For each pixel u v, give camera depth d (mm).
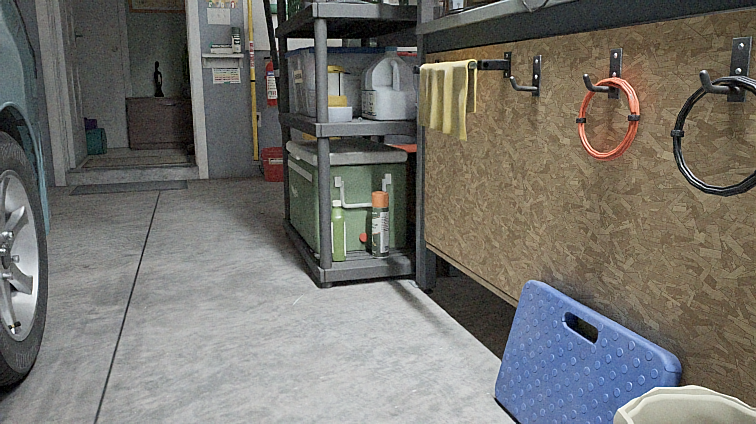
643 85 1022
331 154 2303
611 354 1074
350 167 2330
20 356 1443
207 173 4788
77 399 1420
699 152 918
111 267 2461
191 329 1823
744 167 844
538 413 1231
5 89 1413
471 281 2239
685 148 943
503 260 1534
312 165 2348
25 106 1592
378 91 2163
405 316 1908
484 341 1717
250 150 4860
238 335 1776
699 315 938
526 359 1303
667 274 997
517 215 1452
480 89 1595
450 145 1804
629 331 1073
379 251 2289
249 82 4762
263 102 4819
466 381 1487
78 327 1848
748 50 823
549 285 1338
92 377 1528
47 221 1829
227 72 4704
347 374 1529
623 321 1109
